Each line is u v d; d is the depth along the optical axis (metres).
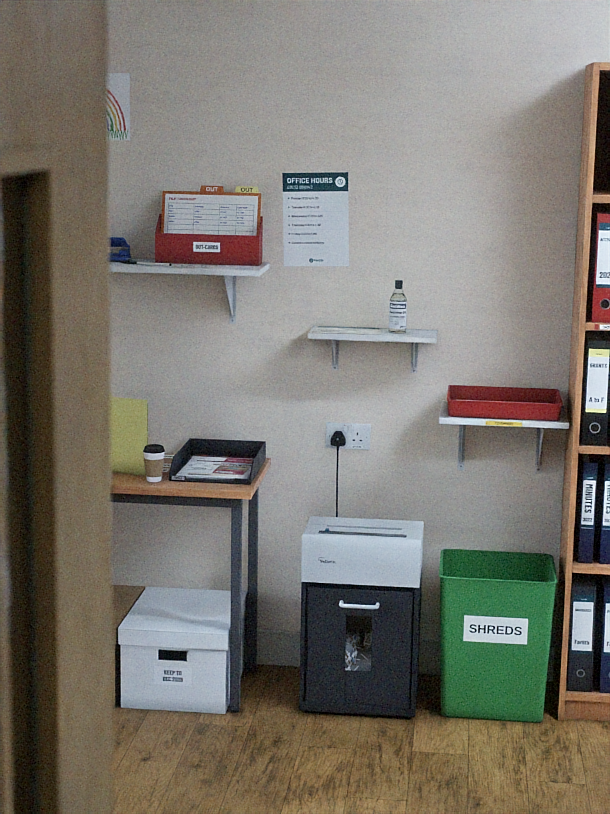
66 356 1.371
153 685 4.627
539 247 4.684
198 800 4.042
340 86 4.658
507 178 4.654
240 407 4.891
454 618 4.545
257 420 4.893
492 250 4.702
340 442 4.844
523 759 4.336
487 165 4.654
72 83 1.351
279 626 5.020
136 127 4.754
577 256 4.560
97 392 1.473
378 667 4.575
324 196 4.728
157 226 4.710
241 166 4.740
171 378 4.898
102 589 1.524
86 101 1.394
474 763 4.303
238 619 4.571
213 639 4.570
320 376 4.841
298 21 4.635
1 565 1.217
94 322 1.452
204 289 4.829
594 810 4.028
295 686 4.851
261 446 4.851
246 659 5.037
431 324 4.768
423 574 4.929
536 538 4.863
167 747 4.372
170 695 4.627
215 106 4.713
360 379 4.828
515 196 4.662
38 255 1.308
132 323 4.878
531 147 4.628
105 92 1.452
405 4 4.589
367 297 4.775
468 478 4.851
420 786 4.150
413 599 4.604
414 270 4.741
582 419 4.454
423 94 4.634
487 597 4.517
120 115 4.752
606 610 4.556
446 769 4.260
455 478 4.855
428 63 4.615
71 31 1.341
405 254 4.735
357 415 4.852
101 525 1.510
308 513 4.934
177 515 4.986
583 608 4.563
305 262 4.775
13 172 1.202
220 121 4.721
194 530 4.989
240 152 4.732
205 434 4.922
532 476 4.826
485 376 4.781
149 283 4.846
